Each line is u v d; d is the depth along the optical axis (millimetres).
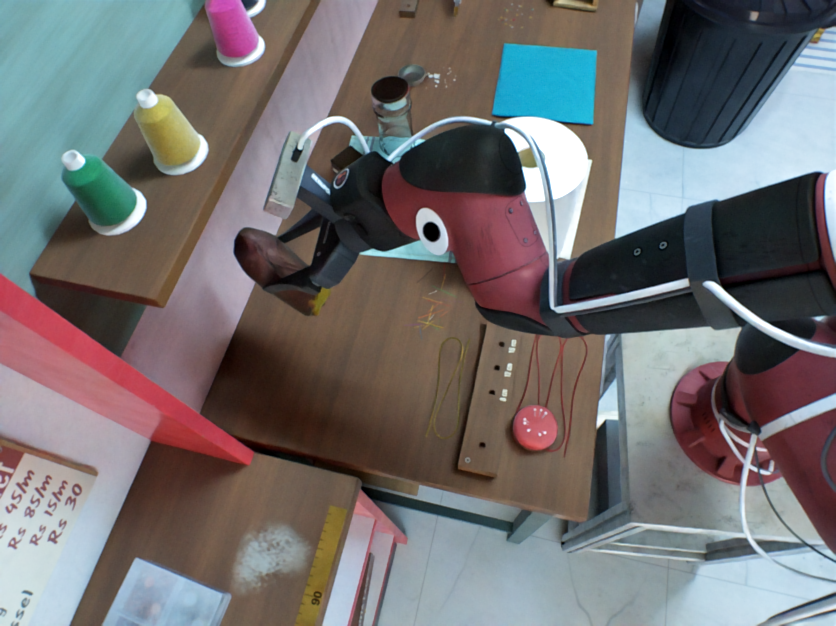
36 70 462
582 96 1122
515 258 502
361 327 915
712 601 1372
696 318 394
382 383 868
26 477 523
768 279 344
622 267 419
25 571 541
